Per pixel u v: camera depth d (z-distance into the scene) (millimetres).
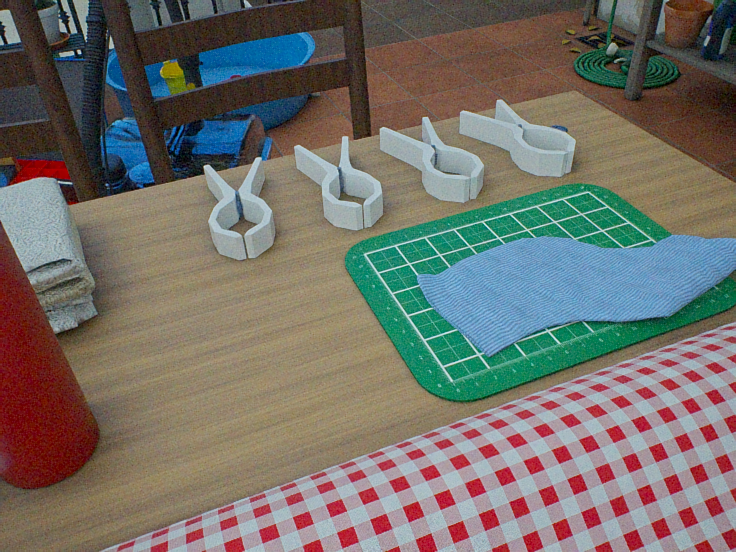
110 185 1103
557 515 276
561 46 2845
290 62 2683
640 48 2266
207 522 279
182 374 400
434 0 3471
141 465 349
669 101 2358
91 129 1051
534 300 429
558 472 283
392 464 293
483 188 554
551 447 290
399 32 3094
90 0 1020
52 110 926
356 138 1156
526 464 284
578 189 541
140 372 404
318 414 371
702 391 313
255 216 523
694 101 2348
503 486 278
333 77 1087
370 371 395
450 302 432
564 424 300
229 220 522
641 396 312
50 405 317
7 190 479
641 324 412
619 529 279
